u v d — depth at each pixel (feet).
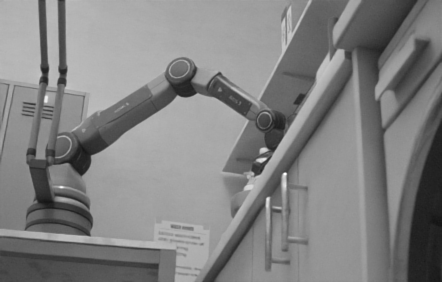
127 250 5.653
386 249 3.508
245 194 6.505
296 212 4.717
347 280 3.752
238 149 10.542
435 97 2.905
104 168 10.799
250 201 5.535
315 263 4.241
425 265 2.941
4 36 11.418
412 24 3.574
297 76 9.062
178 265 10.379
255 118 6.576
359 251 3.667
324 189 4.291
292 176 4.911
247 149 10.532
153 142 11.155
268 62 12.250
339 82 4.232
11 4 11.705
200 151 11.256
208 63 11.990
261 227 5.435
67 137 6.950
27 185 9.304
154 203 10.724
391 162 3.621
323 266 4.111
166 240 10.507
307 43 8.588
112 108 7.020
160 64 11.790
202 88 6.898
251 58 12.213
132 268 6.014
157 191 10.818
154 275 6.115
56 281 6.344
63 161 6.849
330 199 4.172
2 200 9.143
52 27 11.674
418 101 3.429
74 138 6.927
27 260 5.994
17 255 5.630
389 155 3.656
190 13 12.359
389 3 3.725
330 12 8.134
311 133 4.676
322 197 4.302
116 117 6.957
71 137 6.940
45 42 6.239
